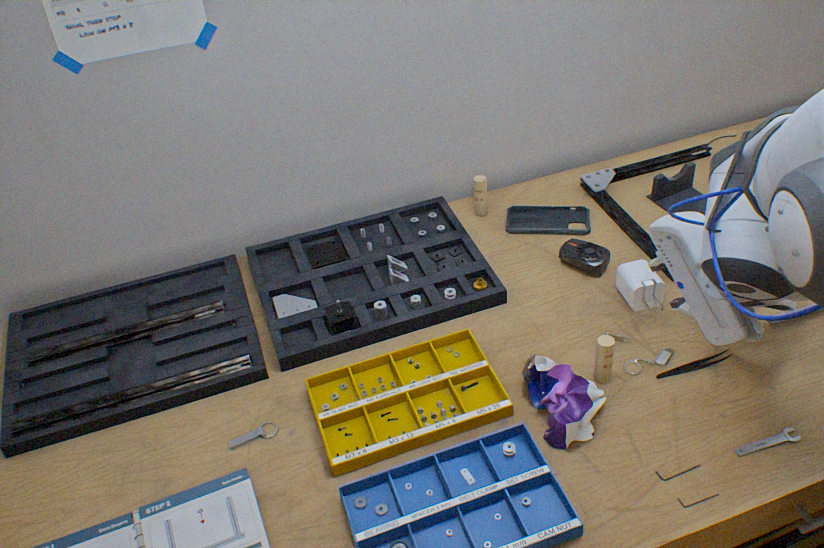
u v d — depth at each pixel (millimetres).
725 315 1084
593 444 1065
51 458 1106
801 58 1655
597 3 1405
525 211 1482
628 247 1383
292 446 1094
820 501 1117
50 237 1305
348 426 1111
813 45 1645
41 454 1112
